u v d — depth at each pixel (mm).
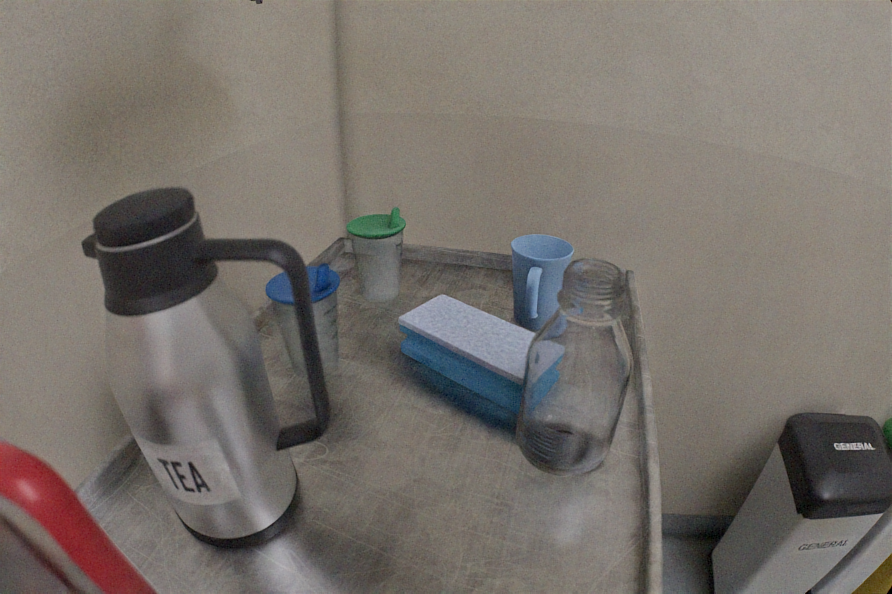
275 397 469
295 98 713
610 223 828
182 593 264
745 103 648
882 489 557
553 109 763
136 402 235
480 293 657
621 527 322
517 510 347
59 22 277
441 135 840
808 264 731
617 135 751
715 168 720
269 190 691
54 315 345
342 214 953
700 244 792
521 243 577
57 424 348
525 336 482
